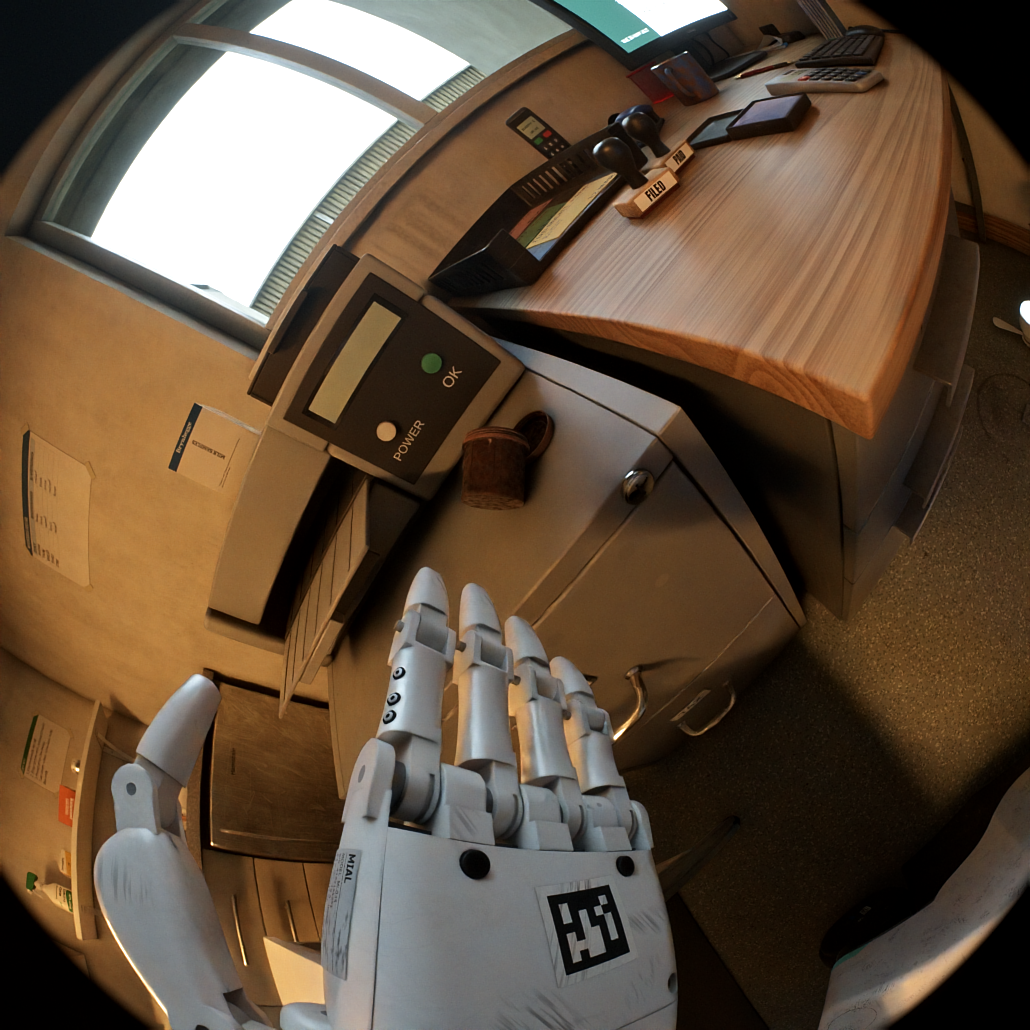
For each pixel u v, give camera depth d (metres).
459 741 0.080
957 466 0.390
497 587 0.239
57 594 0.496
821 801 0.409
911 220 0.059
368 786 0.051
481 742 0.076
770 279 0.125
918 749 0.304
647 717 0.446
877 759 0.365
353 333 0.244
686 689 0.446
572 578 0.222
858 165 0.079
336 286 0.246
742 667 0.524
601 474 0.209
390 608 0.349
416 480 0.334
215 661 0.864
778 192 0.129
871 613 0.495
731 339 0.134
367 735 0.296
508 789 0.068
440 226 0.554
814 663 0.555
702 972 0.310
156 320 0.410
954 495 0.391
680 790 0.640
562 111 0.450
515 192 0.514
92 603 0.580
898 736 0.352
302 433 0.271
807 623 0.599
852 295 0.090
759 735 0.578
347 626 0.407
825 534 0.280
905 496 0.273
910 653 0.399
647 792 0.691
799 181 0.117
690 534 0.246
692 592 0.293
